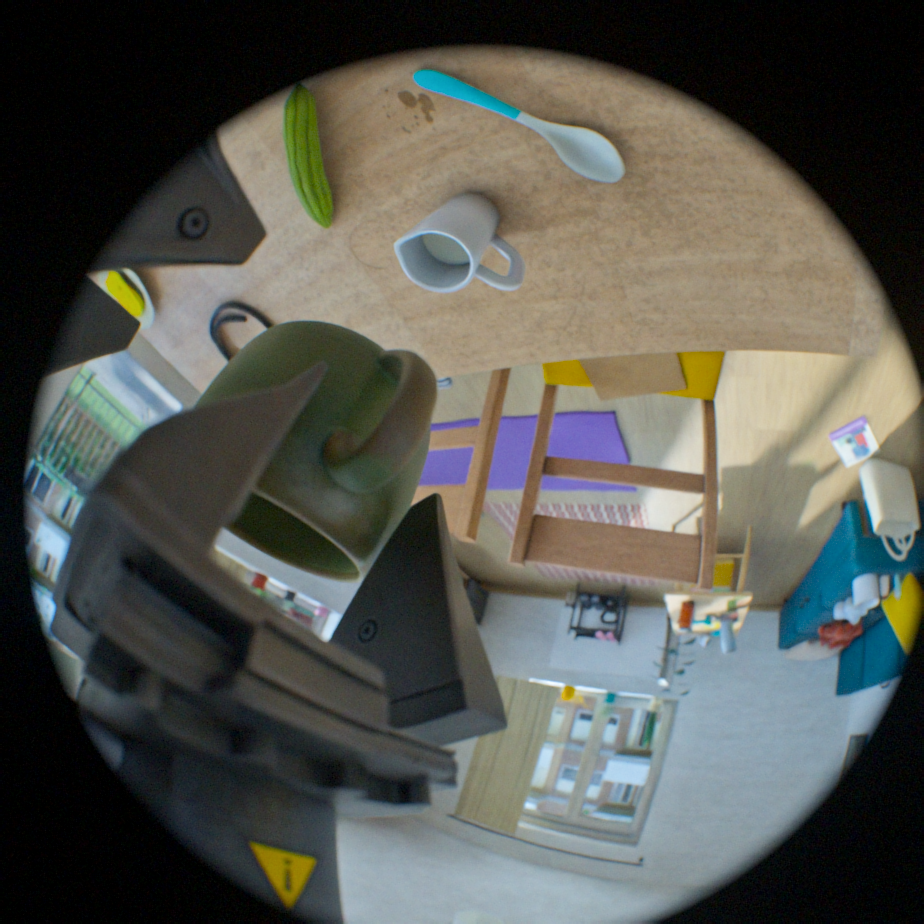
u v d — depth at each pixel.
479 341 0.486
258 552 2.357
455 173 0.288
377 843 2.272
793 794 1.842
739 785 2.178
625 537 0.779
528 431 1.844
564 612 3.679
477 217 0.288
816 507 1.608
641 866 2.122
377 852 2.101
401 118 0.235
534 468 0.876
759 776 2.128
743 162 0.185
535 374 1.529
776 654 2.626
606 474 0.839
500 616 4.054
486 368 0.526
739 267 0.283
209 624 0.052
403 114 0.230
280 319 0.518
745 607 1.923
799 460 1.400
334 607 2.914
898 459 1.067
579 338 0.438
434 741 0.101
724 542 2.208
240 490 0.058
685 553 0.732
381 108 0.224
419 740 0.076
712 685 2.795
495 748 3.166
